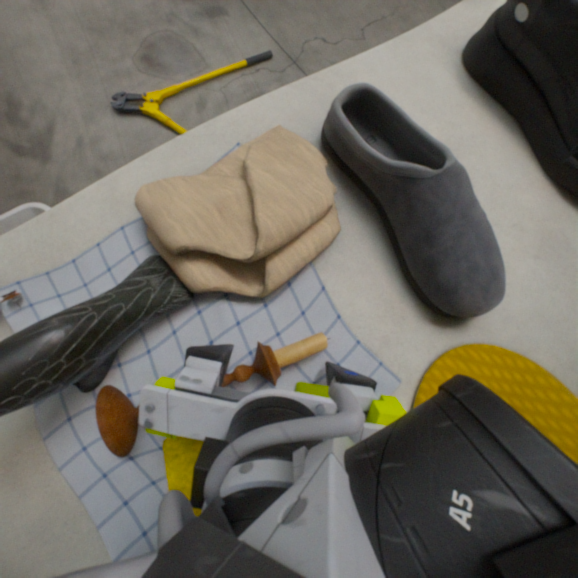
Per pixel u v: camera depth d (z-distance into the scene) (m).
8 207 1.184
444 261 0.236
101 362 0.215
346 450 0.085
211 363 0.183
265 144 0.272
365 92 0.268
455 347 0.269
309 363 0.260
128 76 1.362
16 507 0.222
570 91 0.291
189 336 0.258
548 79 0.300
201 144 0.299
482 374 0.260
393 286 0.281
